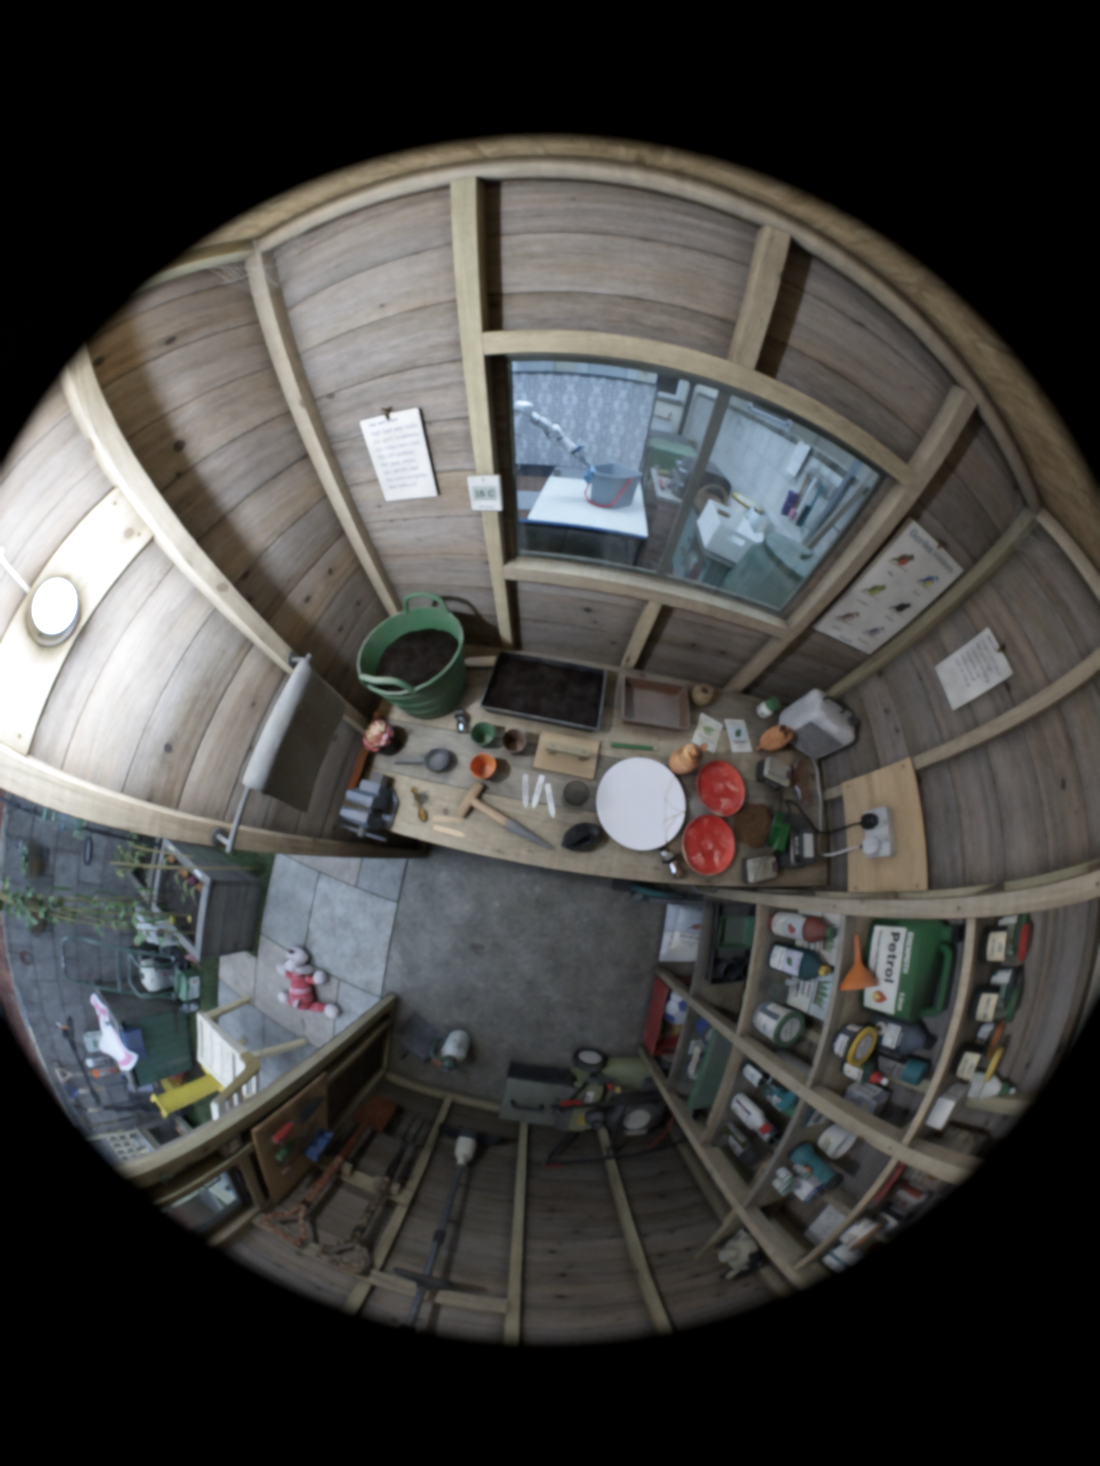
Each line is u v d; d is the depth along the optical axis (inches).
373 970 48.76
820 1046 11.88
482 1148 23.80
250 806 19.07
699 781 32.34
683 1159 19.62
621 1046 43.52
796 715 31.42
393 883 57.07
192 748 13.09
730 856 28.52
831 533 32.47
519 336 8.13
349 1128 19.26
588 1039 44.47
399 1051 40.91
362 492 20.50
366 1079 31.72
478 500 19.84
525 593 32.15
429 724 35.21
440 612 31.09
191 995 32.04
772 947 26.30
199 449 5.95
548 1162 20.58
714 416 11.74
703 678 39.95
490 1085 38.97
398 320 6.52
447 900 56.20
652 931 54.21
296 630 21.70
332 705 24.27
